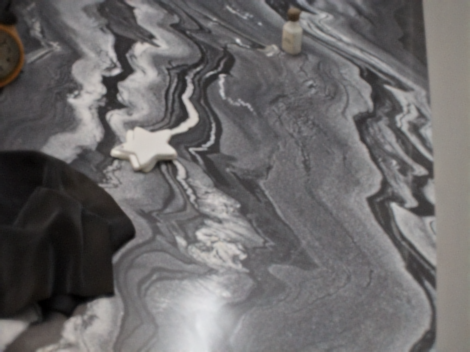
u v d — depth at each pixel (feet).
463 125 2.567
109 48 3.818
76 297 2.553
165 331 2.472
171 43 3.863
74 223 2.608
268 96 3.516
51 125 3.313
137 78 3.608
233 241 2.801
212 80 3.607
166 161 3.141
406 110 3.468
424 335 2.474
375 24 4.087
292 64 3.735
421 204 2.977
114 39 3.888
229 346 2.433
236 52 3.807
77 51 3.794
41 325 2.466
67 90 3.523
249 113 3.410
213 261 2.722
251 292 2.614
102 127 3.308
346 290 2.628
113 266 2.687
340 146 3.246
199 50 3.814
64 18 4.063
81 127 3.305
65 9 4.145
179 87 3.556
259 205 2.953
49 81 3.581
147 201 2.953
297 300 2.590
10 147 3.188
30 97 3.477
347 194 3.013
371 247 2.791
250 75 3.648
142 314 2.524
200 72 3.658
